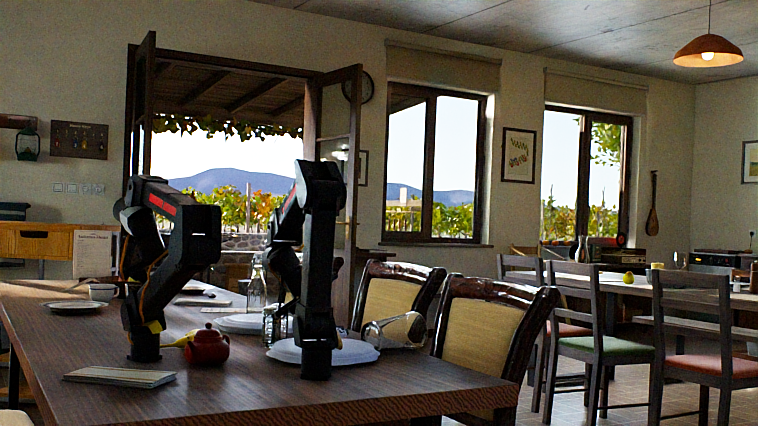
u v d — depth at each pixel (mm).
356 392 1385
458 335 2143
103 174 5499
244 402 1279
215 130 9617
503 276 4604
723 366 3305
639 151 8305
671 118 8552
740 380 3339
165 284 1502
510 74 7369
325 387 1416
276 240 1709
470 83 7106
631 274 4358
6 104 5170
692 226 8730
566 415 4288
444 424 3995
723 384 3305
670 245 8600
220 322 2128
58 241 3993
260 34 6073
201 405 1248
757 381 3409
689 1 5568
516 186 7444
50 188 5323
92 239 3218
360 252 6257
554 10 5938
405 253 6818
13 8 5176
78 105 5401
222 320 2153
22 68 5214
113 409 1201
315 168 1545
